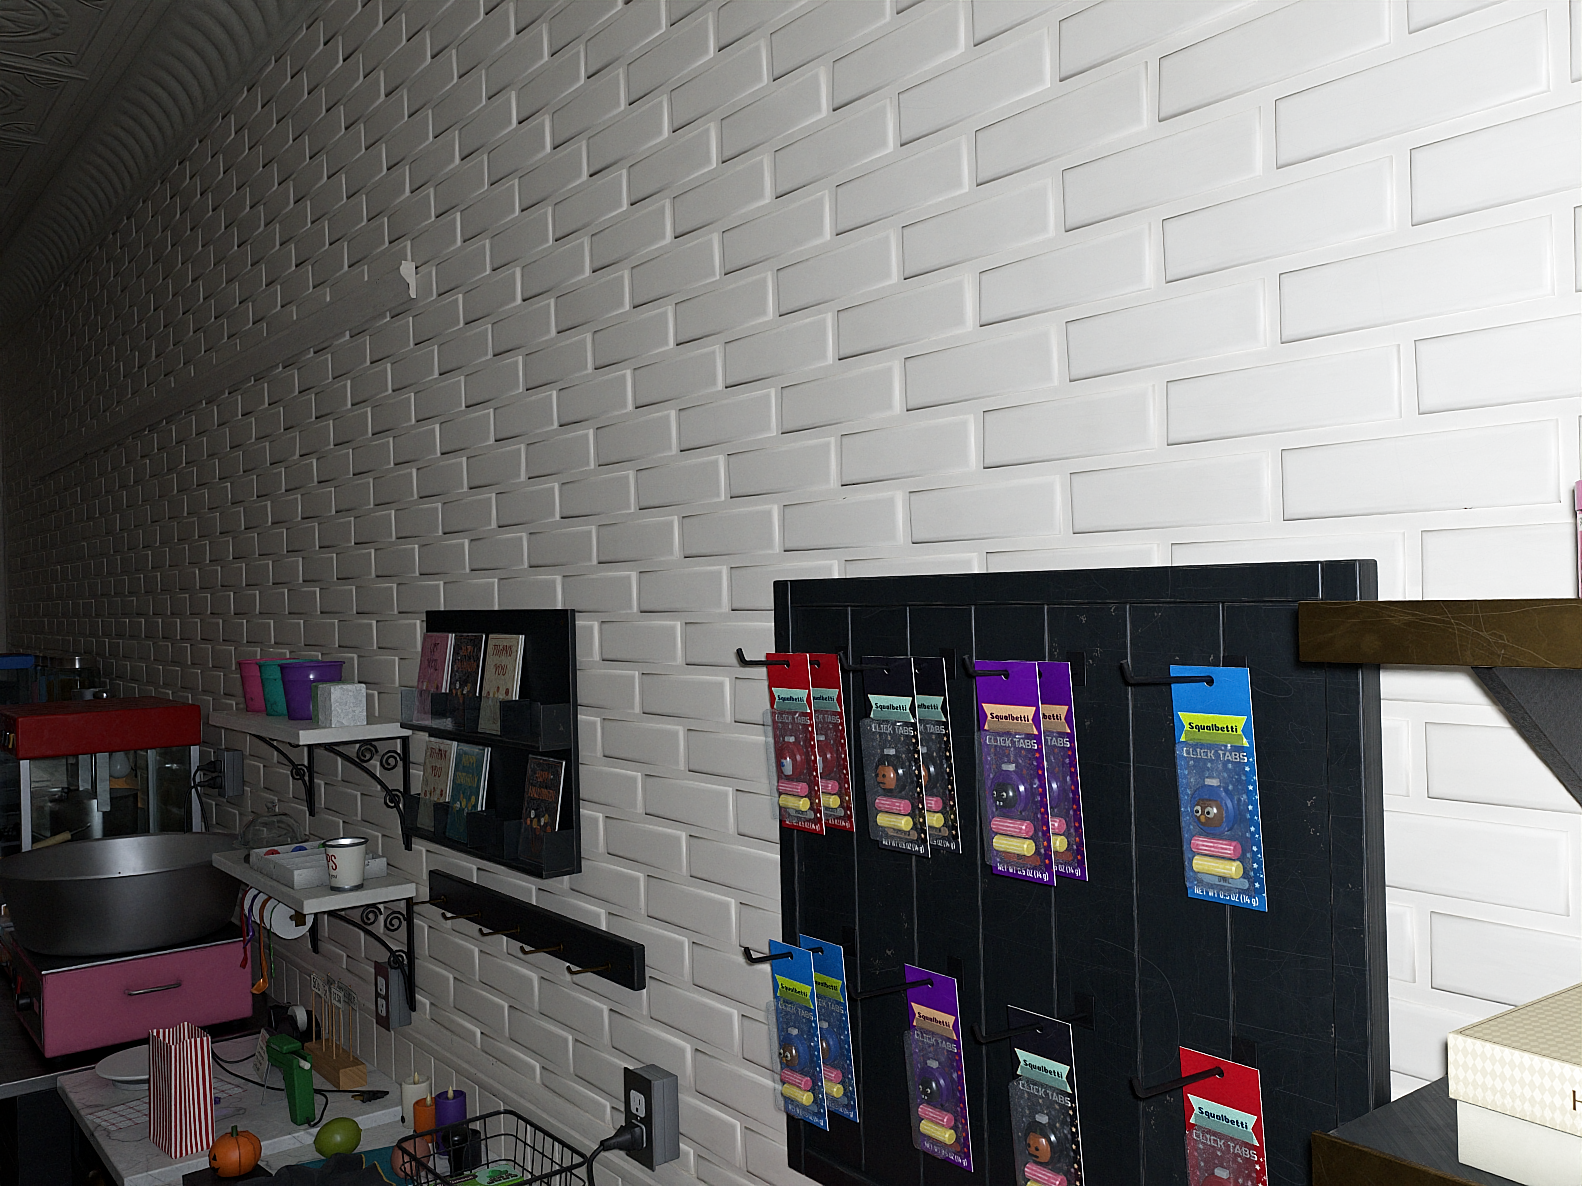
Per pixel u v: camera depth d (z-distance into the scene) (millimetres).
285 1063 2342
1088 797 1175
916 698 1291
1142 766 1129
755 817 1605
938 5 1341
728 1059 1666
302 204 2873
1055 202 1226
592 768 1914
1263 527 1064
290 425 2951
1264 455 1058
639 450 1799
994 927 1268
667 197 1740
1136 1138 1141
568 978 1988
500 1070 2162
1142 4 1140
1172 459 1130
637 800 1819
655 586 1771
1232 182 1078
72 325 4893
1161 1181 1122
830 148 1471
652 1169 1719
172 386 3766
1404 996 980
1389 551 978
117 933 2758
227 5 3007
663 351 1754
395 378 2468
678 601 1728
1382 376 979
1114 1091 1159
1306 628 759
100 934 2749
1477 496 926
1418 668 962
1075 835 1138
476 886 2193
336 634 2751
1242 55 1065
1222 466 1087
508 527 2122
